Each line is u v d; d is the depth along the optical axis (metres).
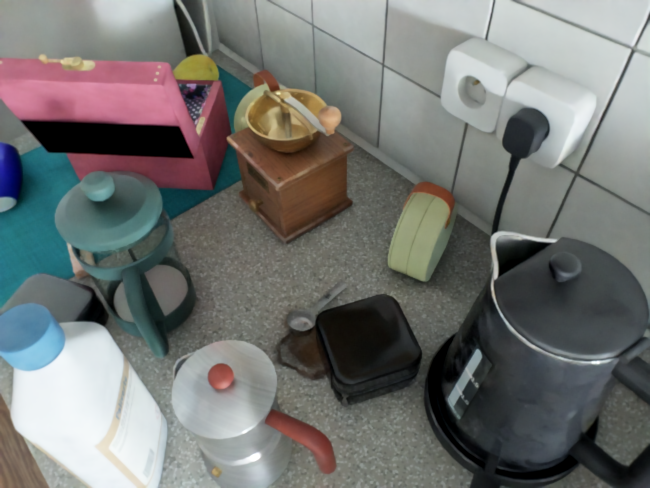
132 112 0.642
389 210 0.783
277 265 0.723
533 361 0.411
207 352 0.468
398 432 0.575
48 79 0.606
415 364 0.573
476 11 0.576
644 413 0.582
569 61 0.526
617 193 0.564
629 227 0.575
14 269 0.727
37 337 0.354
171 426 0.584
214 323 0.667
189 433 0.579
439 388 0.568
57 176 0.844
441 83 0.671
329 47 0.806
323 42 0.811
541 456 0.500
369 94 0.793
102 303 0.665
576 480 0.539
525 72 0.551
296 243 0.747
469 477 0.544
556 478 0.521
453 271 0.710
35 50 0.891
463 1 0.582
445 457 0.557
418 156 0.783
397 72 0.727
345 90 0.833
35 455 0.569
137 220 0.528
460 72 0.589
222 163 0.855
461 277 0.703
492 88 0.567
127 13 0.959
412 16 0.649
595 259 0.439
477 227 0.758
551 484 0.538
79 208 0.536
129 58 1.011
